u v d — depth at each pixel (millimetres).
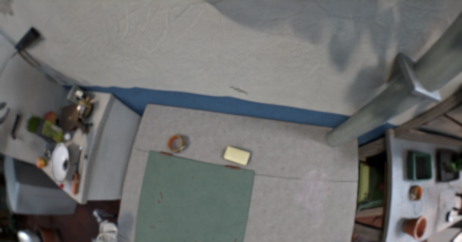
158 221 547
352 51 289
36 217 909
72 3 196
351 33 249
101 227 841
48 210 698
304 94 493
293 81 442
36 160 501
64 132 630
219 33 321
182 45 367
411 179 448
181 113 738
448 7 85
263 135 689
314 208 564
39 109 535
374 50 264
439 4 96
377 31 220
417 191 440
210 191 600
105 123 691
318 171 622
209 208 574
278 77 438
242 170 630
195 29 315
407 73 217
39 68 491
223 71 452
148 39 349
